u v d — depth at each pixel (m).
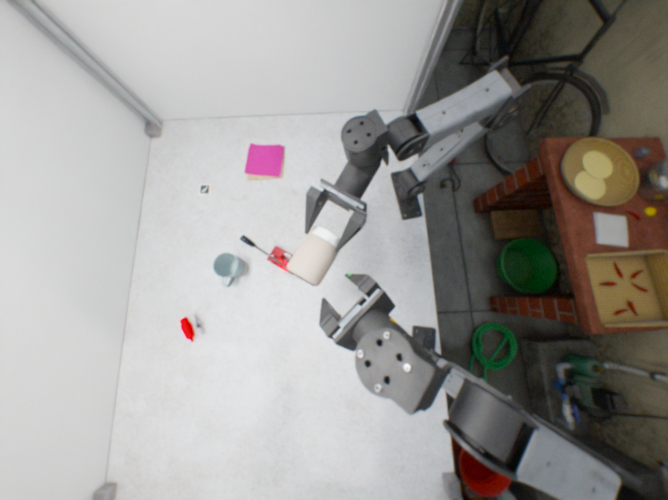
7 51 0.474
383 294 0.309
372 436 0.658
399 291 0.738
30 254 0.503
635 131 1.168
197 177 0.823
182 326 0.693
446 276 1.648
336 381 0.687
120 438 0.661
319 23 0.577
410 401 0.180
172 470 0.644
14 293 0.475
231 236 0.779
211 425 0.666
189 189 0.814
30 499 0.482
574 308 1.021
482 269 1.655
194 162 0.835
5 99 0.470
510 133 1.873
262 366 0.697
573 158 1.051
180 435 0.662
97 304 0.643
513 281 1.632
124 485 0.638
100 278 0.654
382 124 0.334
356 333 0.306
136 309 0.734
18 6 0.482
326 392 0.682
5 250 0.464
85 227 0.620
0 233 0.458
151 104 0.798
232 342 0.712
